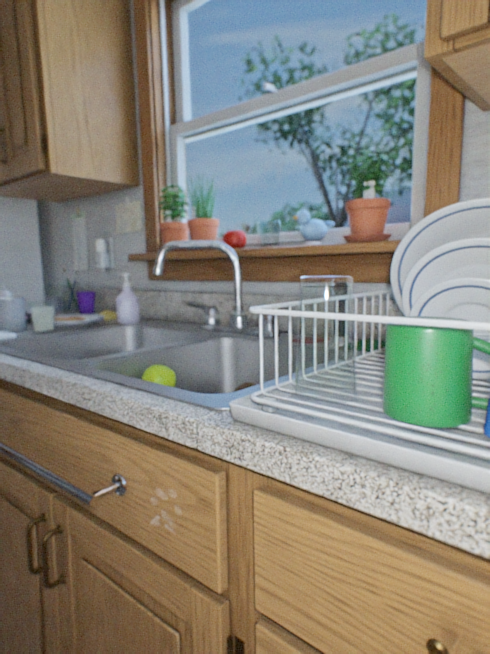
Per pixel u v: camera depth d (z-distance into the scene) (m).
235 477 0.541
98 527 0.732
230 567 0.564
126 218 1.629
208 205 1.326
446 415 0.425
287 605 0.481
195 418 0.538
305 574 0.461
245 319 1.174
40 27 1.281
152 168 1.482
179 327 1.317
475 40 0.589
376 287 1.037
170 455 0.592
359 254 1.043
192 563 0.580
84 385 0.699
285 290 1.206
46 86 1.302
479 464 0.397
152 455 0.613
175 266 1.465
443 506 0.351
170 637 0.634
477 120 0.871
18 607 0.999
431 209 0.926
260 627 0.514
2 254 1.859
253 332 1.127
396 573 0.394
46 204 1.999
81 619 0.824
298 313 0.464
